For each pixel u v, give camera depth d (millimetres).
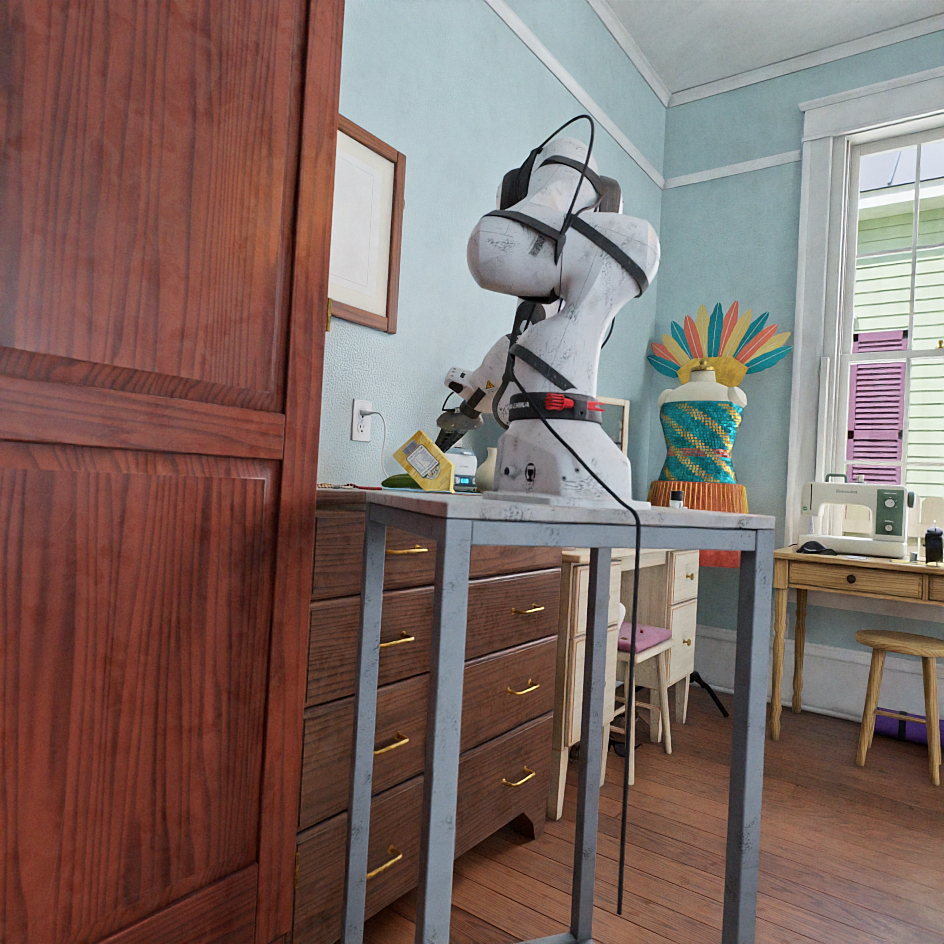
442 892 659
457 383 1444
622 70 3168
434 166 2095
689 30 3074
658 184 3553
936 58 2919
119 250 721
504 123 2396
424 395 2096
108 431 717
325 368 1769
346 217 1792
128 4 719
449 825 662
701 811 2031
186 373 788
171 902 803
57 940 696
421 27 2024
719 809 2050
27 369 659
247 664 870
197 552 807
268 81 864
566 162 978
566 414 840
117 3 710
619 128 3164
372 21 1861
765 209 3303
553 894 1576
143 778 763
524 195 1064
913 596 2417
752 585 800
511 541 685
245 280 847
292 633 926
